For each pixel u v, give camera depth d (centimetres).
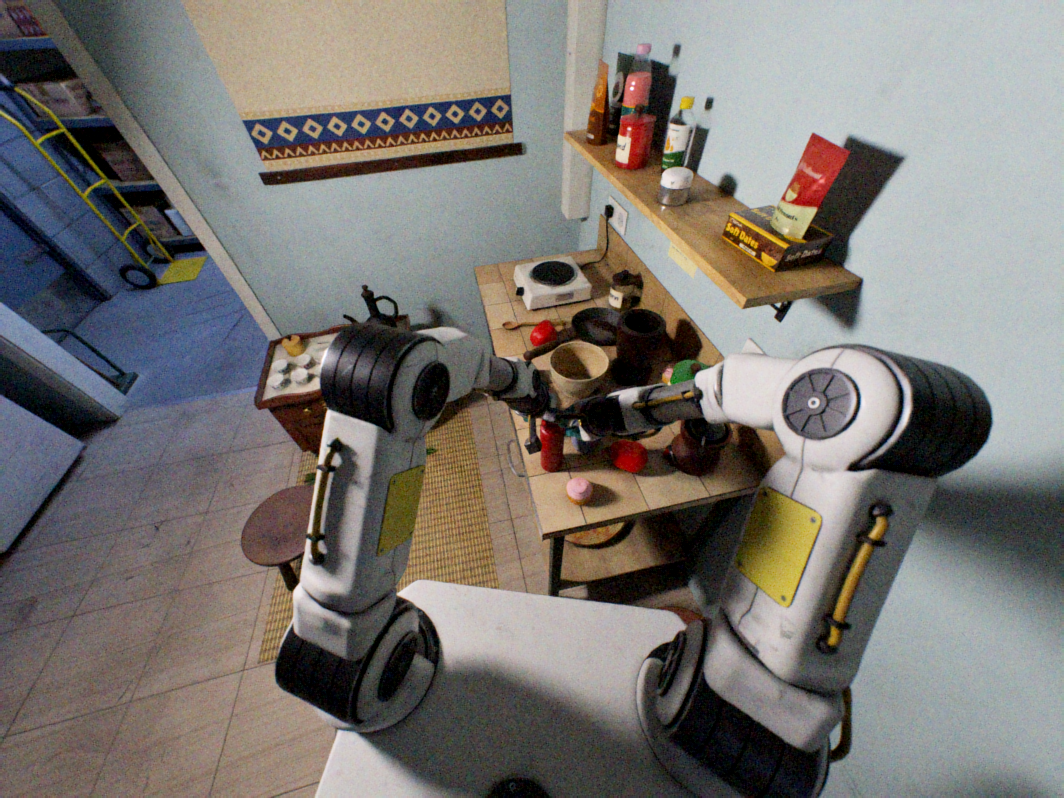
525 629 47.8
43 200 269.9
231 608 146.5
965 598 57.3
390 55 130.2
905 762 72.4
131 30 117.8
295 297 184.6
